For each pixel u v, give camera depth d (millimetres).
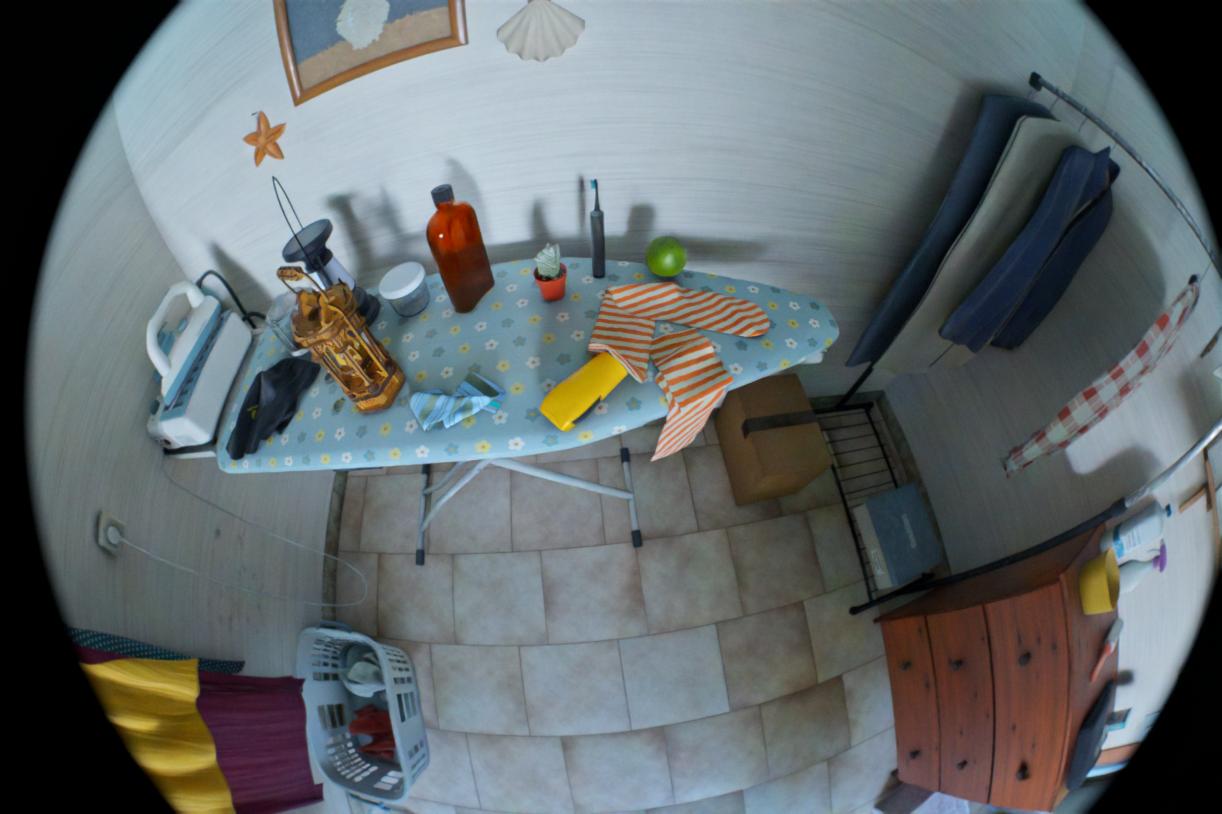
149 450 339
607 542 1246
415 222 622
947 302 674
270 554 758
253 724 305
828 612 1110
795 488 1271
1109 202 226
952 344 842
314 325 330
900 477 1391
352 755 651
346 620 996
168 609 277
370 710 795
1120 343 353
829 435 1493
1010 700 377
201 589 424
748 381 543
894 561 1017
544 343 546
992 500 905
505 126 502
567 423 453
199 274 471
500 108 471
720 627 1098
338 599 1032
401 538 1195
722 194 682
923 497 1279
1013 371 803
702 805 742
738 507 1324
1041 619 383
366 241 621
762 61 431
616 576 1186
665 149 587
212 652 371
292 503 928
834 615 1103
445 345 541
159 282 344
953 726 532
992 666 492
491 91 440
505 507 1292
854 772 749
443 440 458
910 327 784
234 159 320
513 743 852
